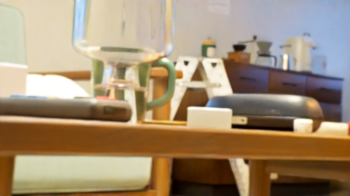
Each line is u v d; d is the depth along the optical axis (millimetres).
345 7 6106
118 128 514
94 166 1767
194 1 4853
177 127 557
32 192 1679
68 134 484
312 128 919
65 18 4129
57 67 4091
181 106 4615
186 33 4801
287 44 5292
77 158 1731
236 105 956
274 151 637
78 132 490
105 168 1791
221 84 3620
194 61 3628
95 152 500
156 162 1957
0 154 451
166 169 1964
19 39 2343
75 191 1770
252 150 616
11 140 454
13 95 688
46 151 473
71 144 486
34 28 3986
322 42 5875
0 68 811
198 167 4476
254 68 4611
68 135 484
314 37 5799
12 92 823
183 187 4595
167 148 547
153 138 537
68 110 634
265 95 941
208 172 4415
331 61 5964
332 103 5249
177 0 4743
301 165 1234
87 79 2175
